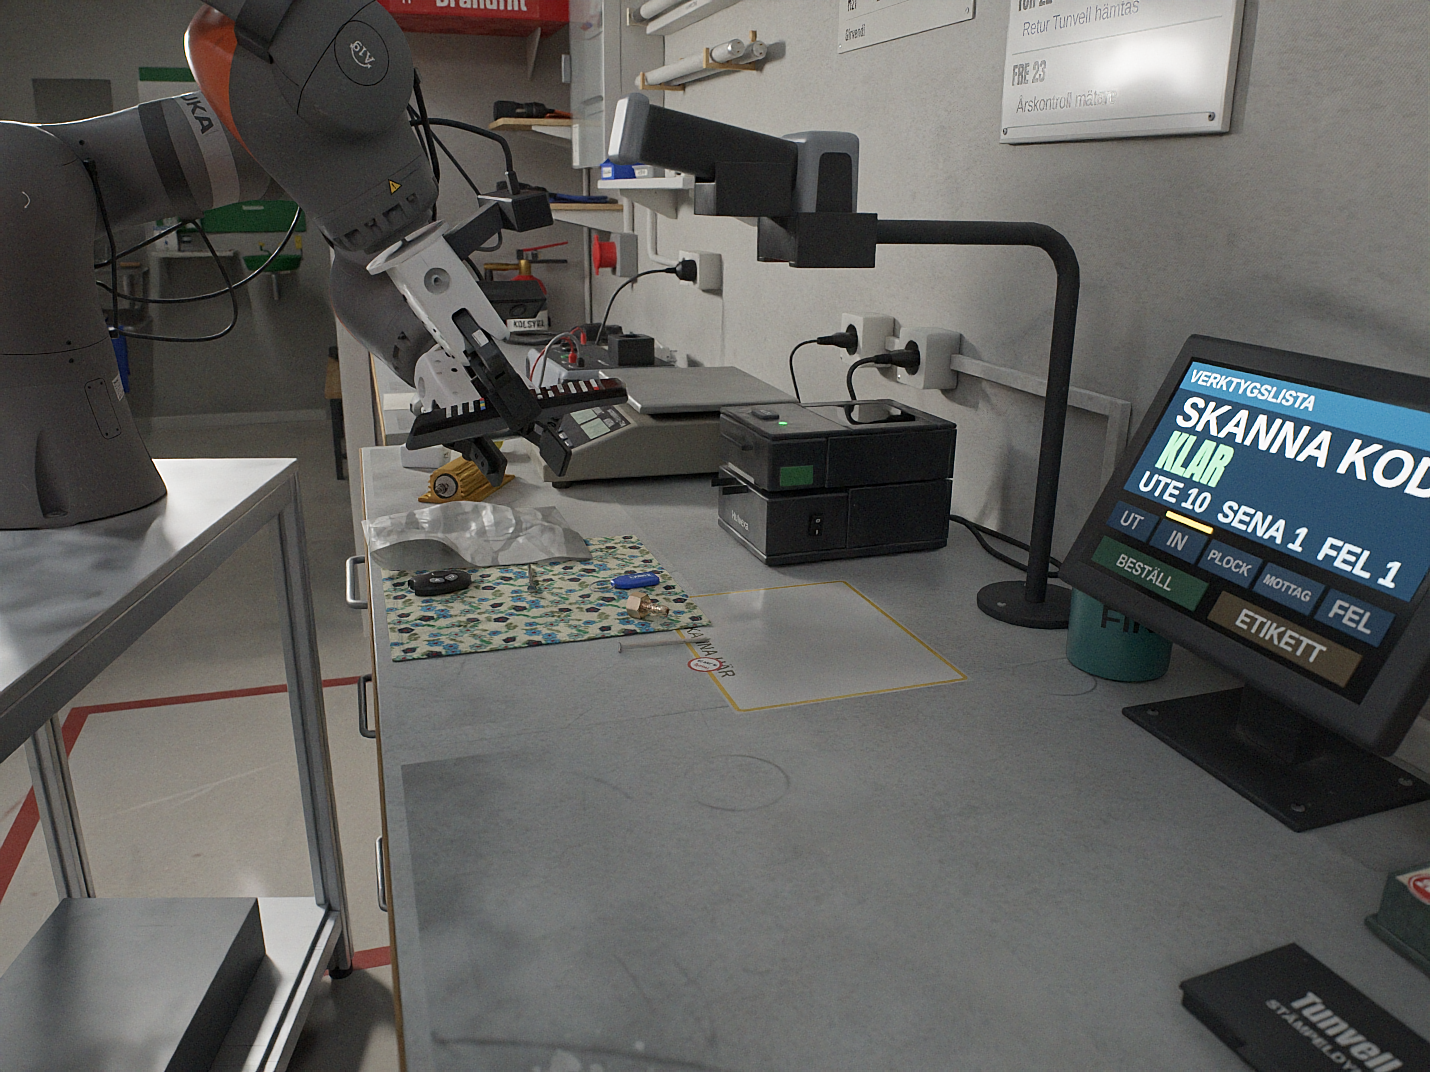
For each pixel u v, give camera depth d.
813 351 1.582
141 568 1.067
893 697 0.771
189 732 2.537
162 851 2.073
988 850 0.590
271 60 0.712
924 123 1.225
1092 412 0.986
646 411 1.293
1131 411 0.935
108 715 2.608
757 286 1.778
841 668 0.817
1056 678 0.805
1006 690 0.784
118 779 2.324
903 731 0.722
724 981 0.488
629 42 2.139
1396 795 0.634
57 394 1.187
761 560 1.035
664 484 1.325
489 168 2.840
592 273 2.985
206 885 1.975
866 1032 0.458
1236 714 0.737
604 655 0.834
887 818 0.620
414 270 0.826
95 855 2.052
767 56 1.652
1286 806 0.623
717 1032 0.457
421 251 0.825
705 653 0.840
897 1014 0.469
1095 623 0.796
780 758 0.685
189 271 5.587
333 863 1.676
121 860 2.039
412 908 0.534
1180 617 0.651
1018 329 1.086
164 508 1.270
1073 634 0.820
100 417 1.229
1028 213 1.052
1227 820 0.620
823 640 0.868
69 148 1.176
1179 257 0.862
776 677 0.800
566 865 0.572
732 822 0.614
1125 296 0.928
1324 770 0.663
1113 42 0.896
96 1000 1.338
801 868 0.573
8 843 2.077
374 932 1.863
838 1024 0.463
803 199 0.741
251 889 1.968
